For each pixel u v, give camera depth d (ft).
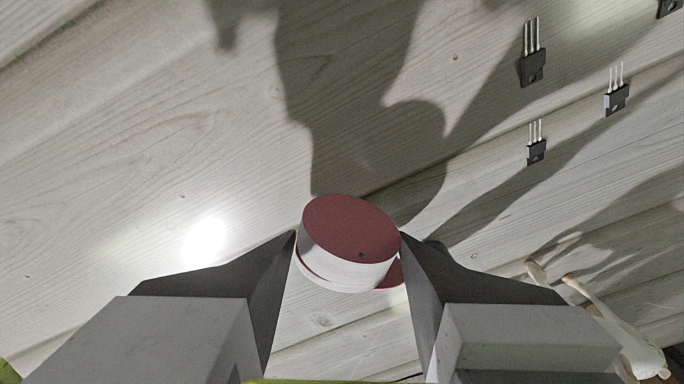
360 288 0.351
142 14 0.283
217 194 0.423
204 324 0.194
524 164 0.471
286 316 0.649
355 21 0.312
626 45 0.372
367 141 0.404
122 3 0.275
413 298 0.315
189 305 0.210
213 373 0.165
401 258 0.387
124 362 0.167
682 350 3.895
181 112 0.345
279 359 0.772
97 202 0.403
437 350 0.232
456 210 0.515
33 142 0.342
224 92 0.338
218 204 0.434
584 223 0.592
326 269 0.331
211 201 0.429
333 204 0.417
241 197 0.432
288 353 0.758
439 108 0.389
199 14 0.289
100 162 0.368
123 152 0.365
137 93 0.325
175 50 0.305
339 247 0.331
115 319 0.198
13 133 0.333
